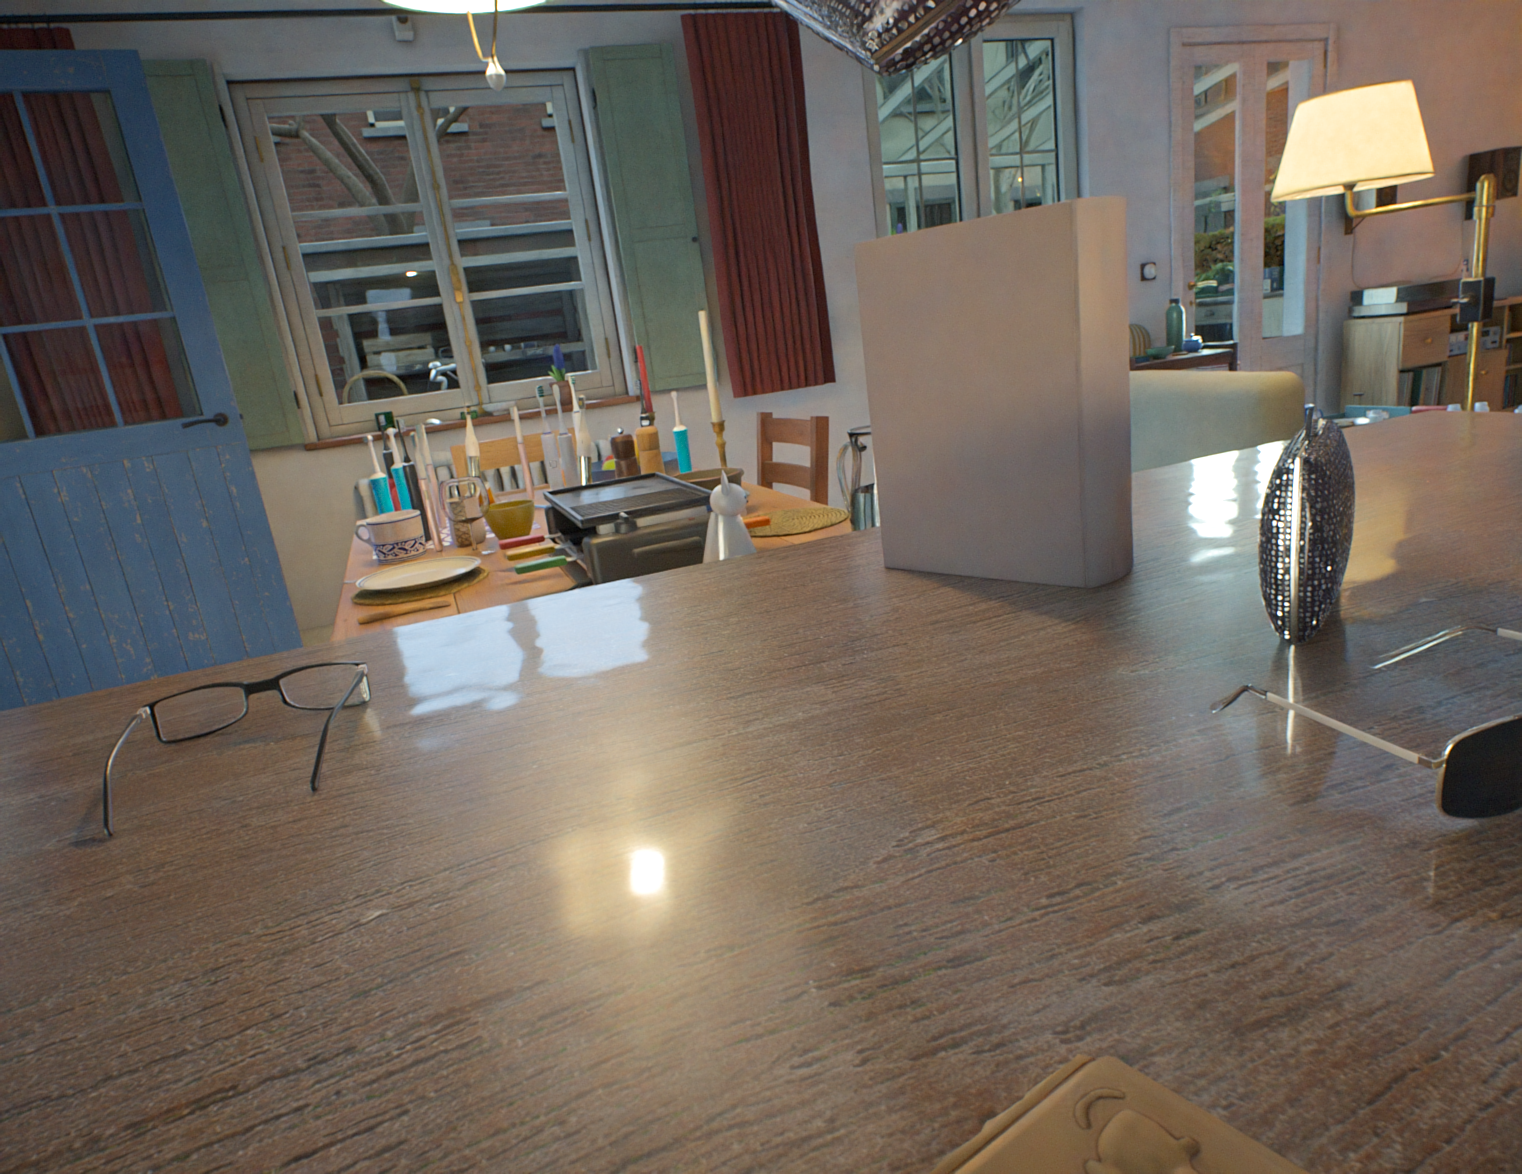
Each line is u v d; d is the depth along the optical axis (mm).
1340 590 652
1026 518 745
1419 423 1219
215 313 3598
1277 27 5025
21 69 2962
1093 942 334
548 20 3838
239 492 3452
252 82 3651
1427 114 5528
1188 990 306
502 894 413
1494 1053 268
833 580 842
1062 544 729
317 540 3962
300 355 3916
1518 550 686
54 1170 293
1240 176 5176
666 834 445
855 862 402
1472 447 1041
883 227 4590
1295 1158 244
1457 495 854
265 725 662
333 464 3920
